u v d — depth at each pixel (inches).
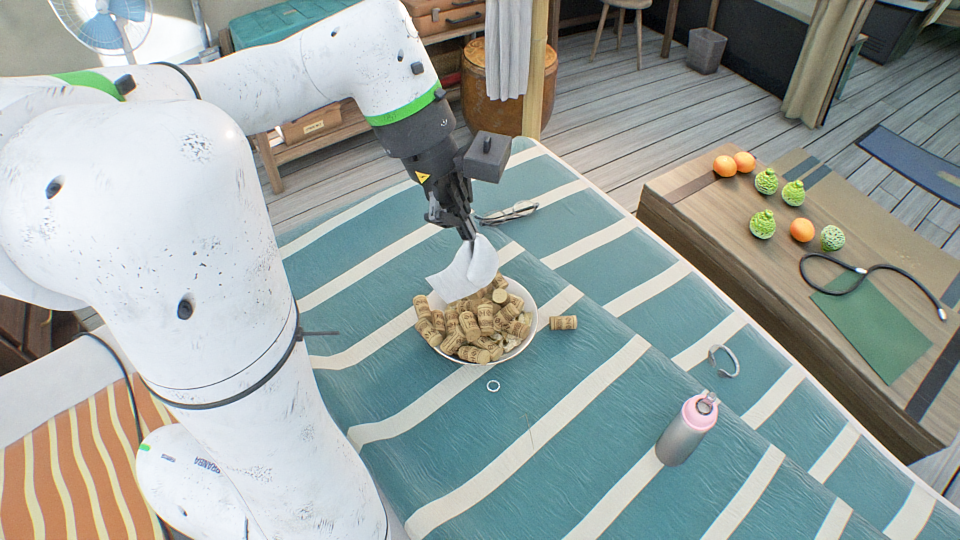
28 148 6.84
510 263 39.99
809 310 41.55
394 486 26.49
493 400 32.20
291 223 76.70
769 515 25.74
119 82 11.42
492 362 32.10
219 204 7.47
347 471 14.83
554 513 27.12
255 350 9.35
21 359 41.60
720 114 98.04
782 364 33.05
